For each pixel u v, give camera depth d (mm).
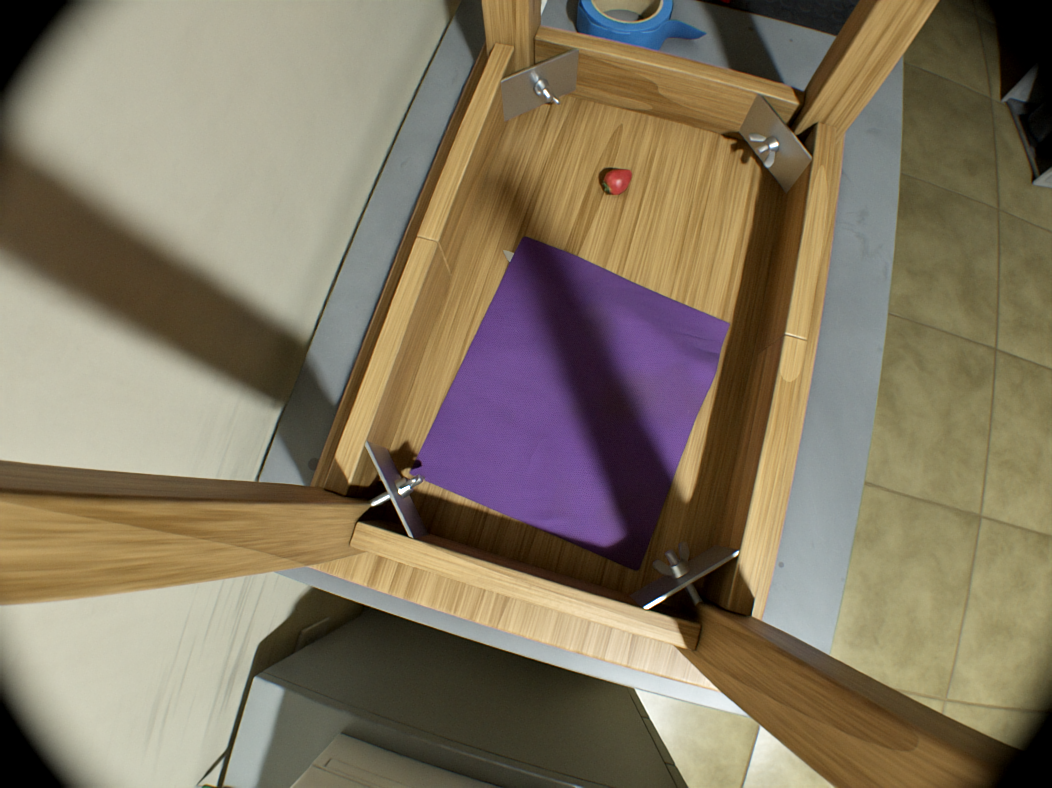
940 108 1439
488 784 555
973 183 1382
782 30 602
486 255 519
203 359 417
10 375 252
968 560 1162
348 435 411
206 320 407
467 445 477
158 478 219
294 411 508
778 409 410
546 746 643
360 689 651
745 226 521
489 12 460
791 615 461
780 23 605
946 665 1111
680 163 538
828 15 605
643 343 478
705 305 504
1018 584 1144
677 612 413
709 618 370
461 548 422
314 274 551
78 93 241
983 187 1379
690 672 434
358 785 479
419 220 528
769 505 395
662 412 480
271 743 569
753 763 1081
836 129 470
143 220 317
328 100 477
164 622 444
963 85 1464
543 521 462
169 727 480
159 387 375
